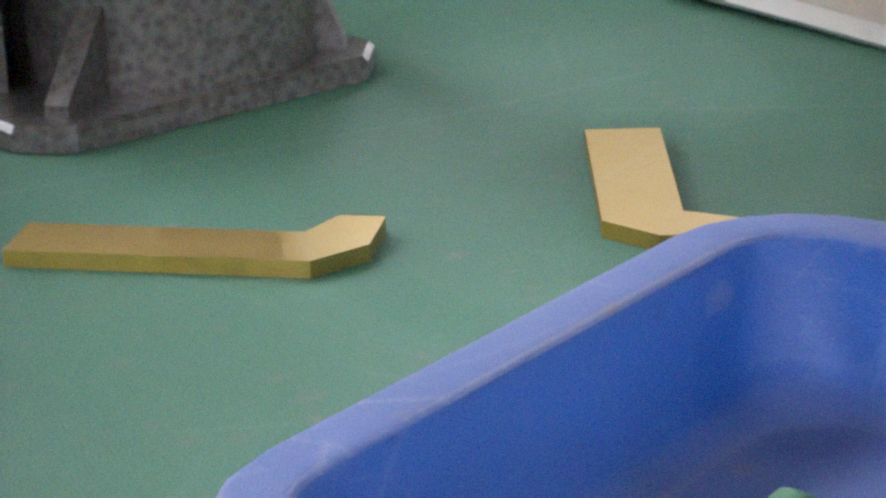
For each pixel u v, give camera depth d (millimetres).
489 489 303
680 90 500
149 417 355
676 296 332
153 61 486
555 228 425
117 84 488
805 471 328
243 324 387
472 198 441
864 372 346
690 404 336
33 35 494
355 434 286
